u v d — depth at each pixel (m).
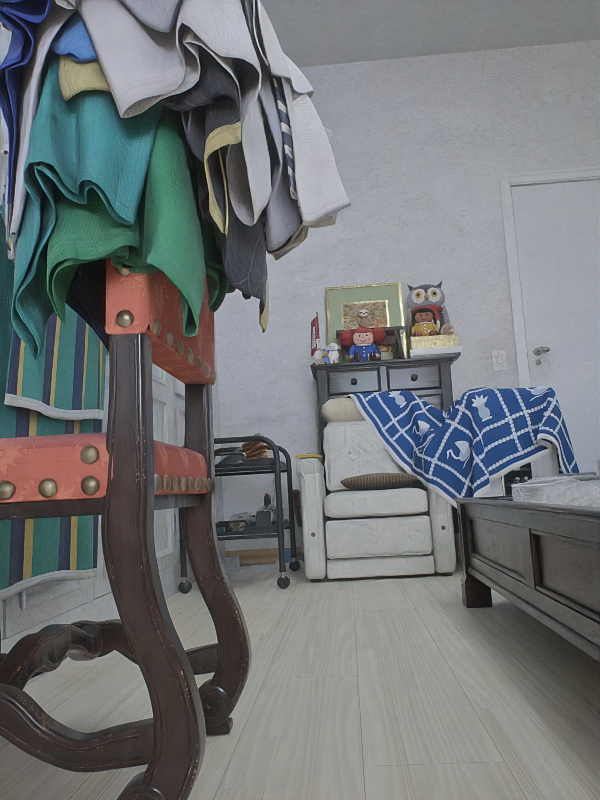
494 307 4.191
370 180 4.339
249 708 1.300
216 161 0.853
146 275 0.853
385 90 4.404
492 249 4.235
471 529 2.199
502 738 1.077
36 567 1.513
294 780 0.964
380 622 2.055
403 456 3.337
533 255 4.216
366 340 3.879
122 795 0.778
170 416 3.015
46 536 1.545
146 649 0.796
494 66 4.375
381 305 4.205
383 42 4.259
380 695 1.335
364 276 4.268
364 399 3.518
